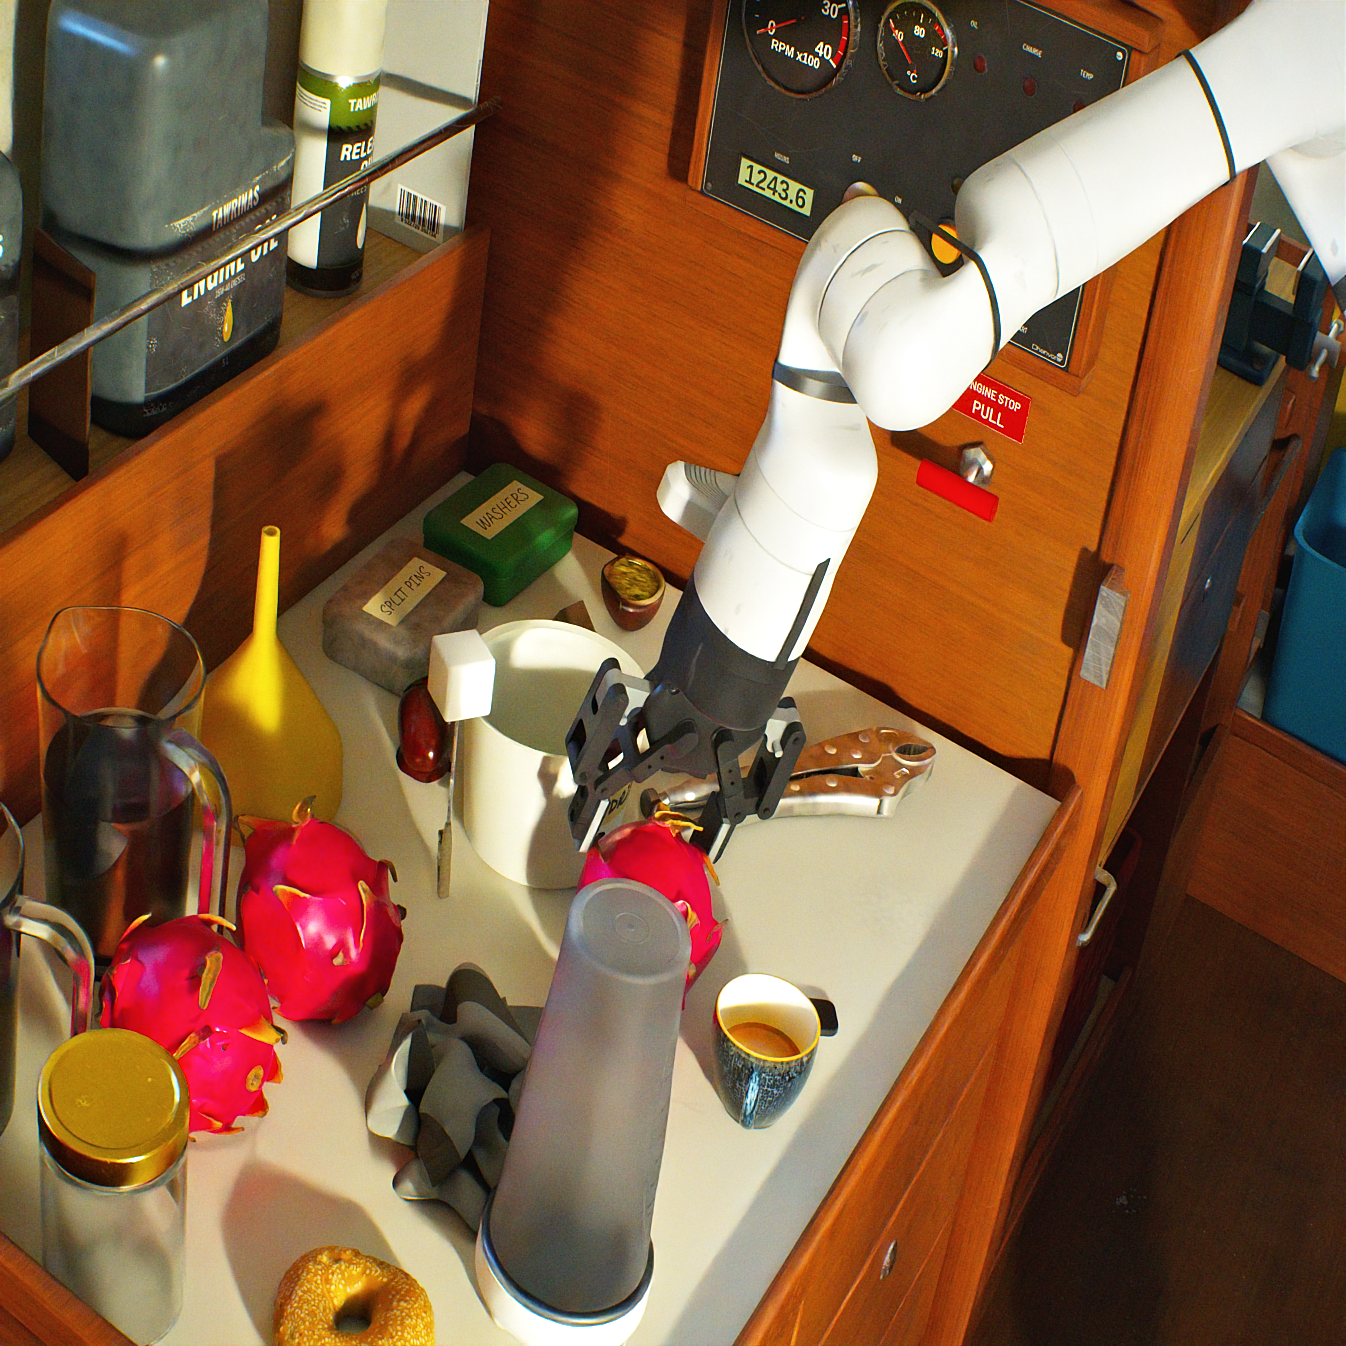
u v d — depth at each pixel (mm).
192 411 1433
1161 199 1189
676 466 1295
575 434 1781
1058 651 1626
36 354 1406
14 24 1448
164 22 1348
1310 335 2174
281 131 1498
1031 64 1453
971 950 1481
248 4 1407
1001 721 1668
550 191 1721
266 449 1518
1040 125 1464
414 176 1718
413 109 1699
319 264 1641
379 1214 1210
